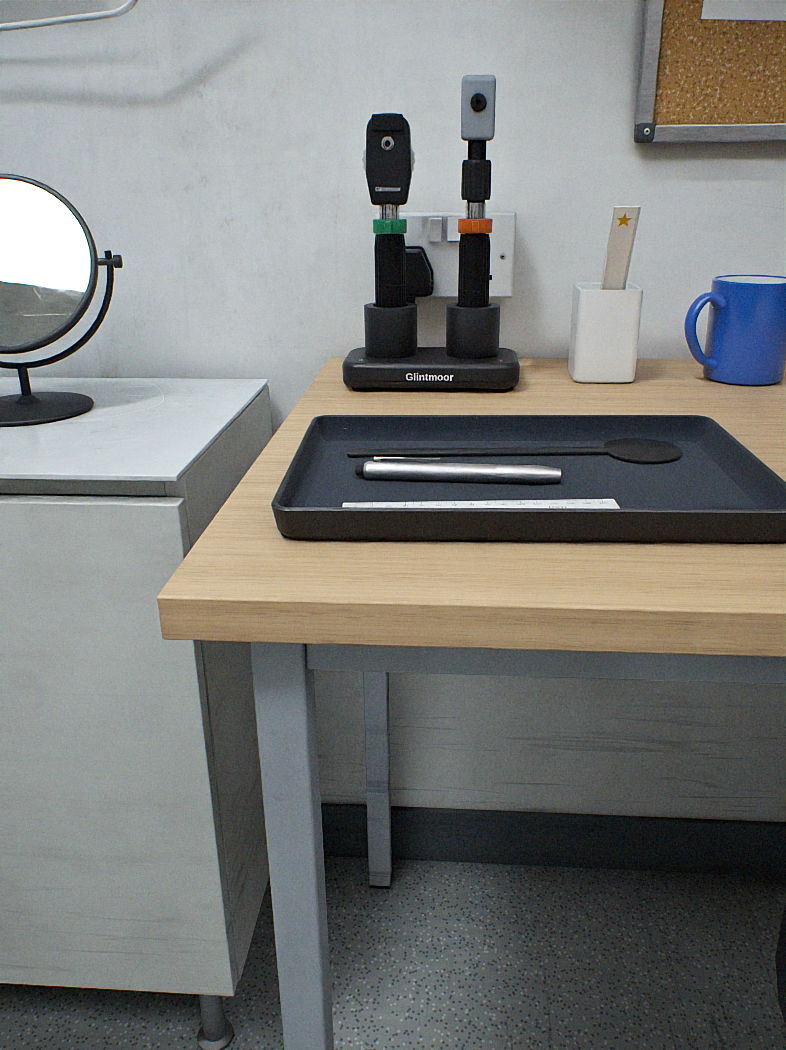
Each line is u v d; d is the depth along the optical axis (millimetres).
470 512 466
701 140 850
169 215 931
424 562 454
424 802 1207
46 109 899
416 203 908
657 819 1182
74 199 931
